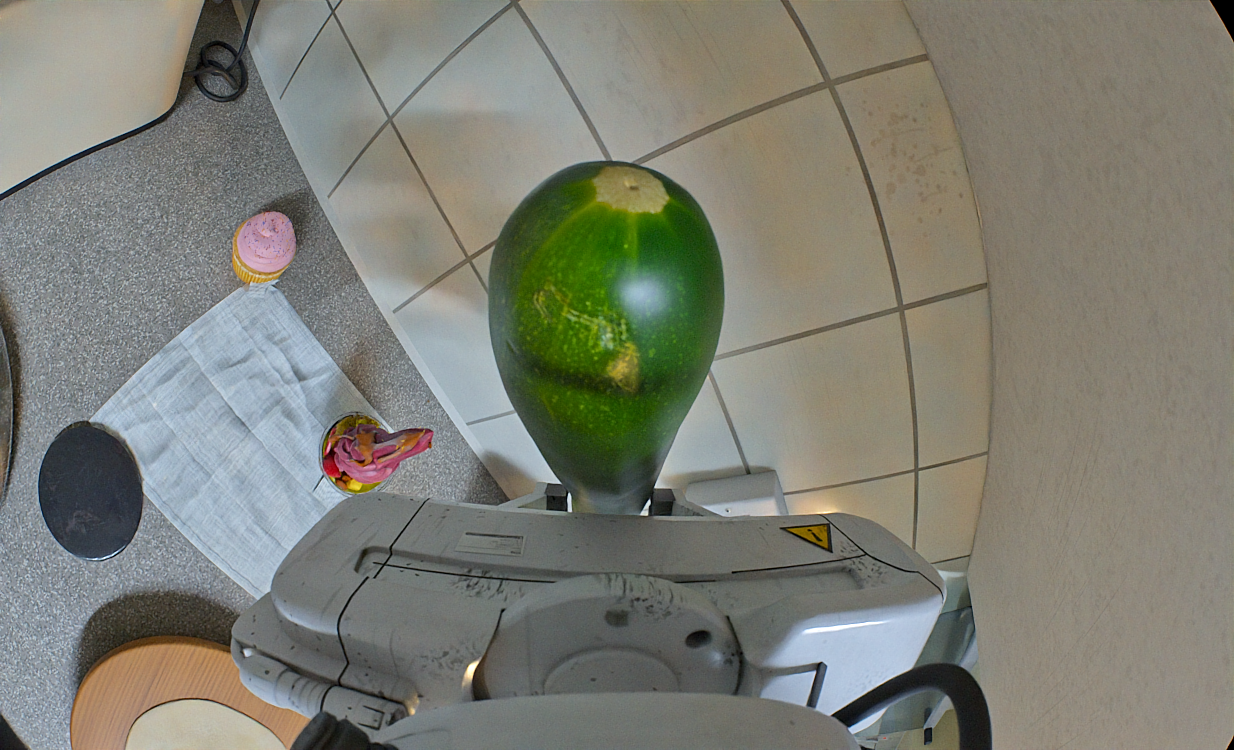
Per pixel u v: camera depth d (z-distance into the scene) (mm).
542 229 59
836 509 329
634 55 202
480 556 108
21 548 73
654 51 196
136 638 137
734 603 93
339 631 72
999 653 174
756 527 128
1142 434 51
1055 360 116
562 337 64
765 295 259
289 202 323
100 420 157
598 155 249
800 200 216
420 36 231
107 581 133
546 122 247
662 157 235
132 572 154
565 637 78
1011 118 88
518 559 108
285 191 319
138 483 174
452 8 211
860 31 142
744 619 81
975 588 262
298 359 318
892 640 68
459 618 80
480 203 301
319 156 329
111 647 116
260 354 287
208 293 250
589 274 57
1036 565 139
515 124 255
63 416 129
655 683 77
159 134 194
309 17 236
